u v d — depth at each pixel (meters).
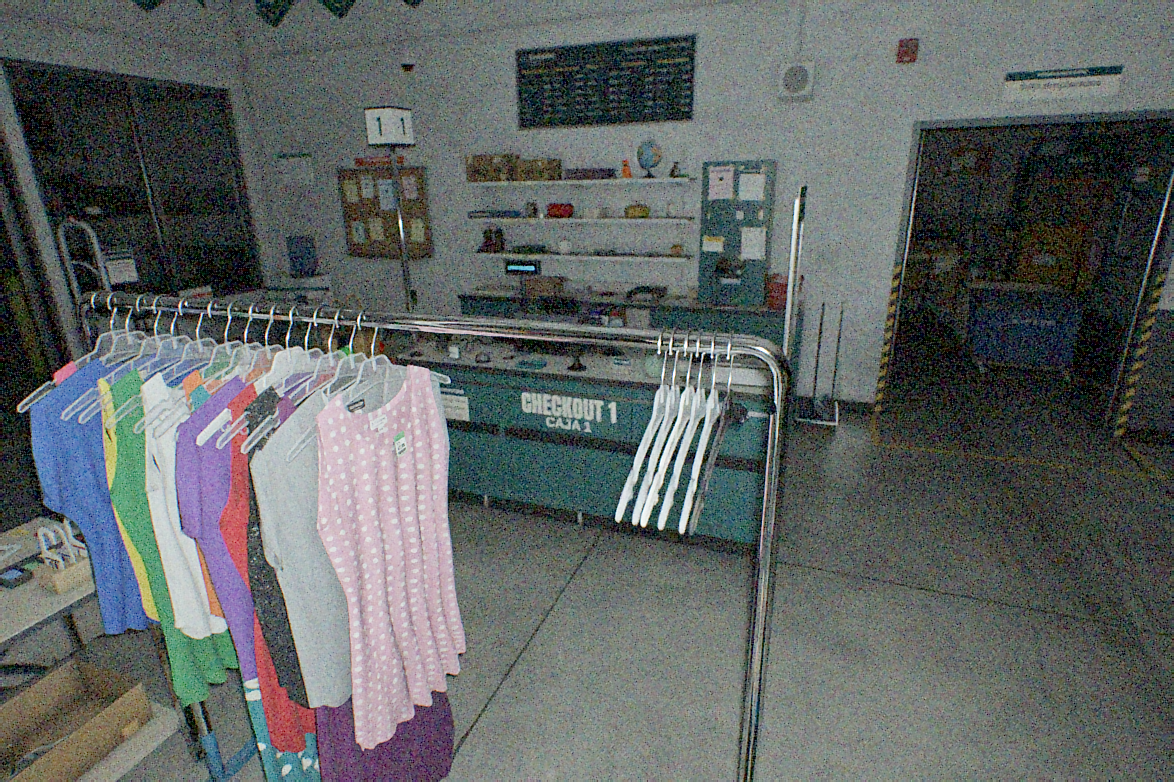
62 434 1.237
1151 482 3.780
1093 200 6.071
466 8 5.115
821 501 3.635
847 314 4.777
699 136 4.769
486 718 2.206
